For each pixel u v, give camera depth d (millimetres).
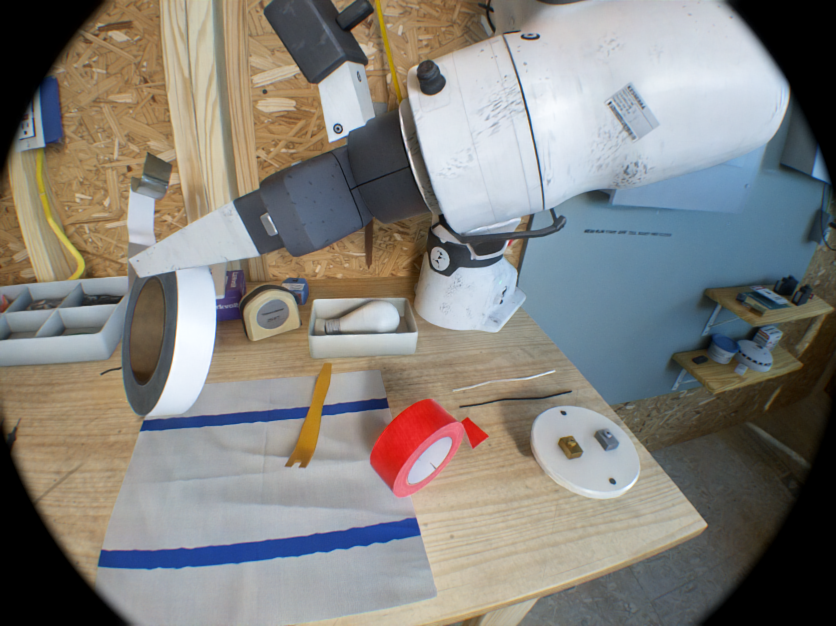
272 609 253
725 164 662
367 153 181
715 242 901
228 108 602
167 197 652
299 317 560
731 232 898
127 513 298
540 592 283
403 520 328
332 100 182
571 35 143
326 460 374
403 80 573
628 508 349
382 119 184
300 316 563
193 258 217
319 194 169
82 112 541
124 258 685
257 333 525
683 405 1329
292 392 452
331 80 177
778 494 1251
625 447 363
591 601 967
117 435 368
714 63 122
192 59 495
